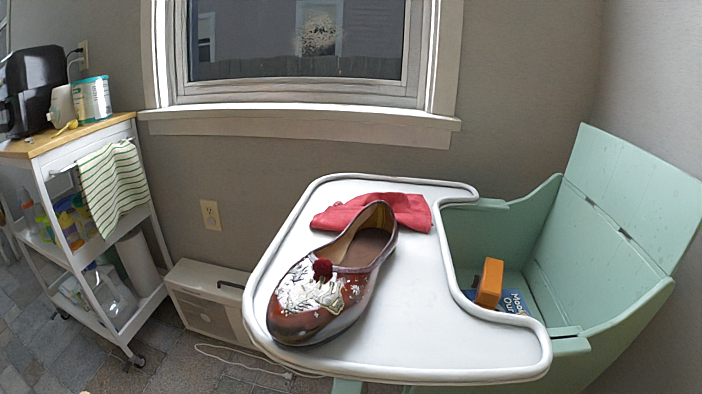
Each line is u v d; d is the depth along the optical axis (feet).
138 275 2.837
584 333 0.769
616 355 0.793
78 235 1.915
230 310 2.771
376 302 0.987
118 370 2.343
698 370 0.491
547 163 2.137
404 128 2.187
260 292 1.001
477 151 2.208
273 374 2.807
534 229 1.802
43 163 1.420
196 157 2.616
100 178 1.931
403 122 2.061
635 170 0.940
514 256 1.918
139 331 2.979
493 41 1.822
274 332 0.697
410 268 1.165
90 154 1.800
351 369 0.699
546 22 1.661
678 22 0.740
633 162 0.957
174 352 2.830
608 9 1.397
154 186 2.868
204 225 2.971
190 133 2.470
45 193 1.452
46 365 1.908
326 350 0.791
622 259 0.949
